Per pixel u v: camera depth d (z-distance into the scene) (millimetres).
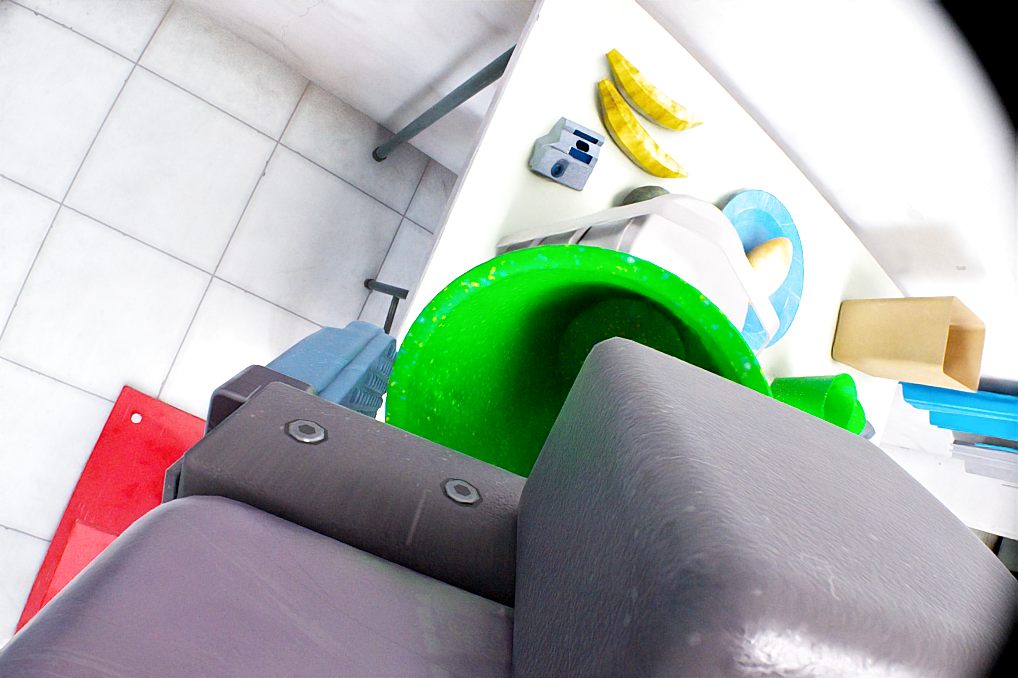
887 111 582
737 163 666
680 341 187
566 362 207
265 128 1111
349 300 1229
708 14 583
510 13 722
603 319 197
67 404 1011
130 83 990
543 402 192
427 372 131
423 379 131
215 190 1085
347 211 1204
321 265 1194
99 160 986
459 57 866
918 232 754
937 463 1663
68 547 531
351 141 1190
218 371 1128
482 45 813
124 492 1061
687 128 599
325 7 866
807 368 776
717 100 641
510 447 166
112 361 1039
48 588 525
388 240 1251
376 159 1209
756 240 690
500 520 54
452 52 860
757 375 92
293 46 1025
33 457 993
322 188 1175
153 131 1021
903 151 626
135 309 1047
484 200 522
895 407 1473
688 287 94
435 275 509
